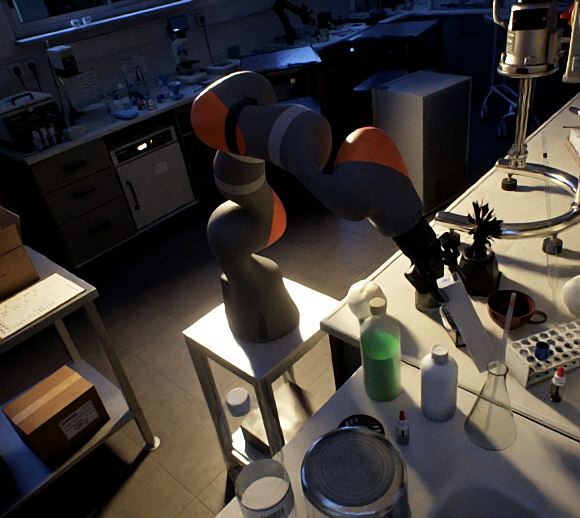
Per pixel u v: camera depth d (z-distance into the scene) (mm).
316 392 2379
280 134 1013
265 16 4987
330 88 4917
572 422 1033
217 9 4507
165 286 3315
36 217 3449
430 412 1071
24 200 3440
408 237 967
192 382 2548
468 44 5284
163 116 3820
